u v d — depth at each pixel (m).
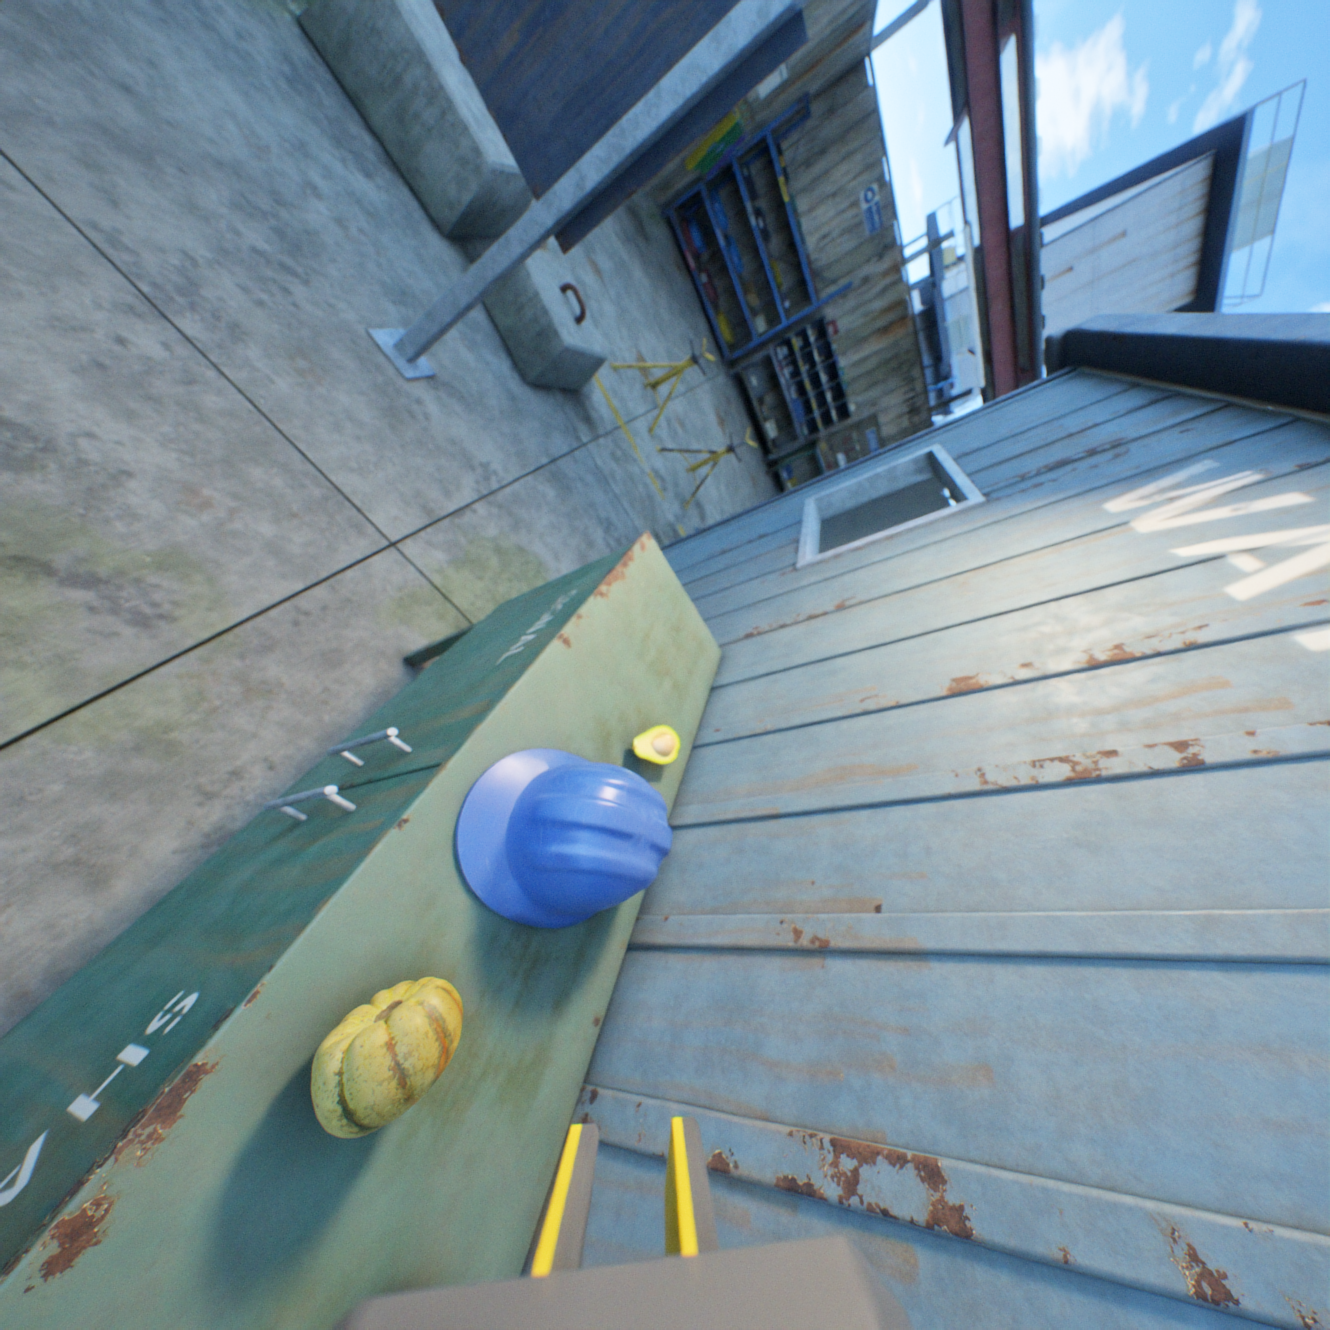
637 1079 0.509
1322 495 0.704
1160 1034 0.362
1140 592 0.720
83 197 0.984
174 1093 0.273
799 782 0.739
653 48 1.081
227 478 1.091
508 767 0.522
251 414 1.165
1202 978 0.375
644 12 1.048
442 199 1.838
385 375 1.530
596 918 0.599
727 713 0.984
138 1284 0.248
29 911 0.736
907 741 0.703
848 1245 0.086
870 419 6.415
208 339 1.122
